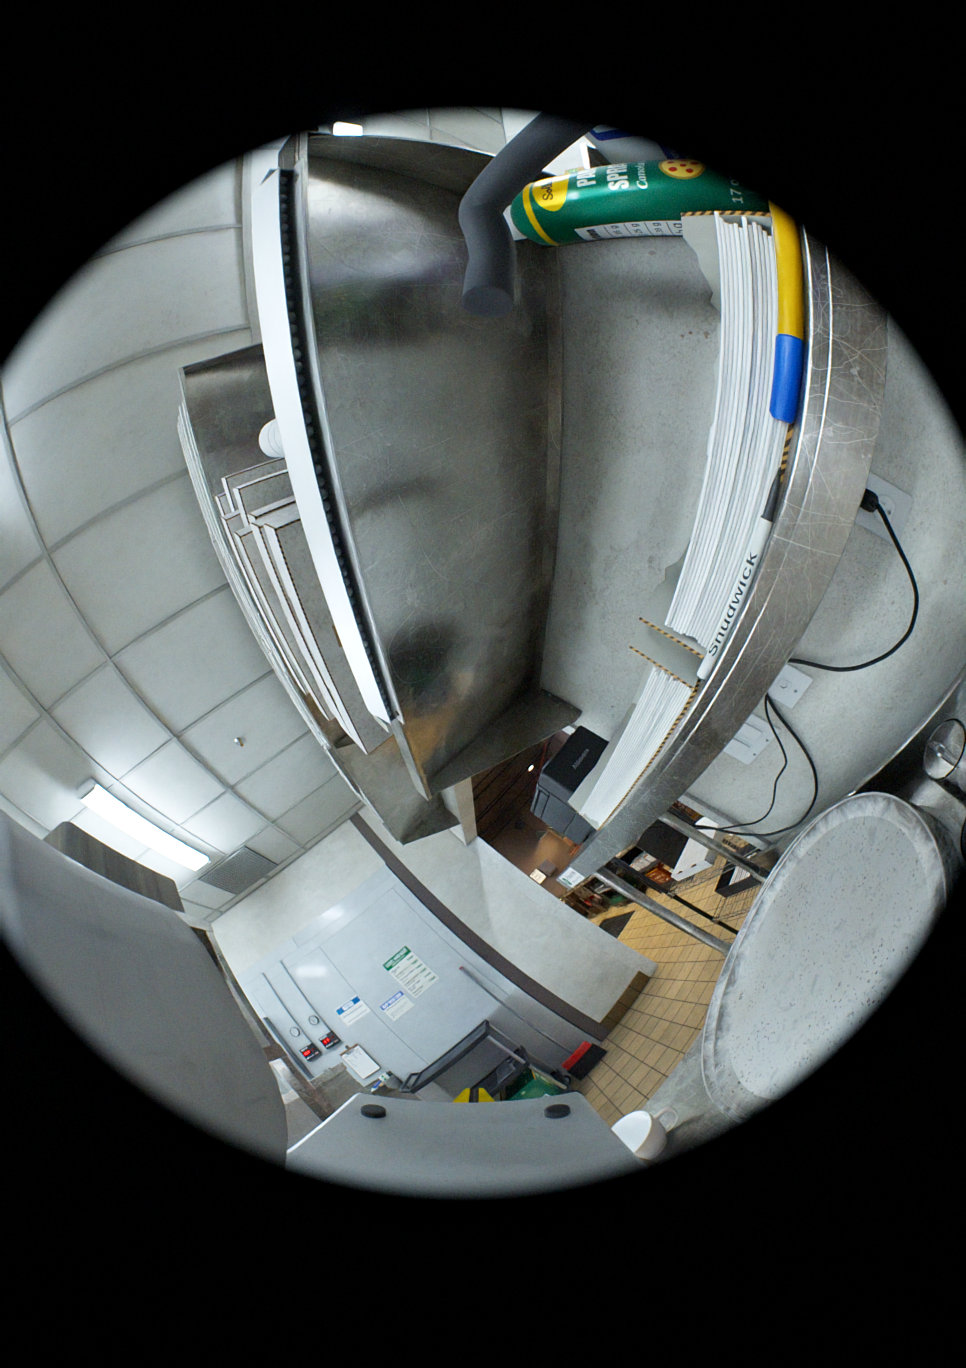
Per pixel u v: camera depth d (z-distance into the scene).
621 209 0.070
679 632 0.212
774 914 0.283
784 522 0.103
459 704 0.622
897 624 0.188
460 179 0.108
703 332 0.215
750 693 0.157
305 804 2.451
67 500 0.607
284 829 2.364
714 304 0.139
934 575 0.119
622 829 0.329
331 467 0.227
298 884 2.429
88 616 0.861
